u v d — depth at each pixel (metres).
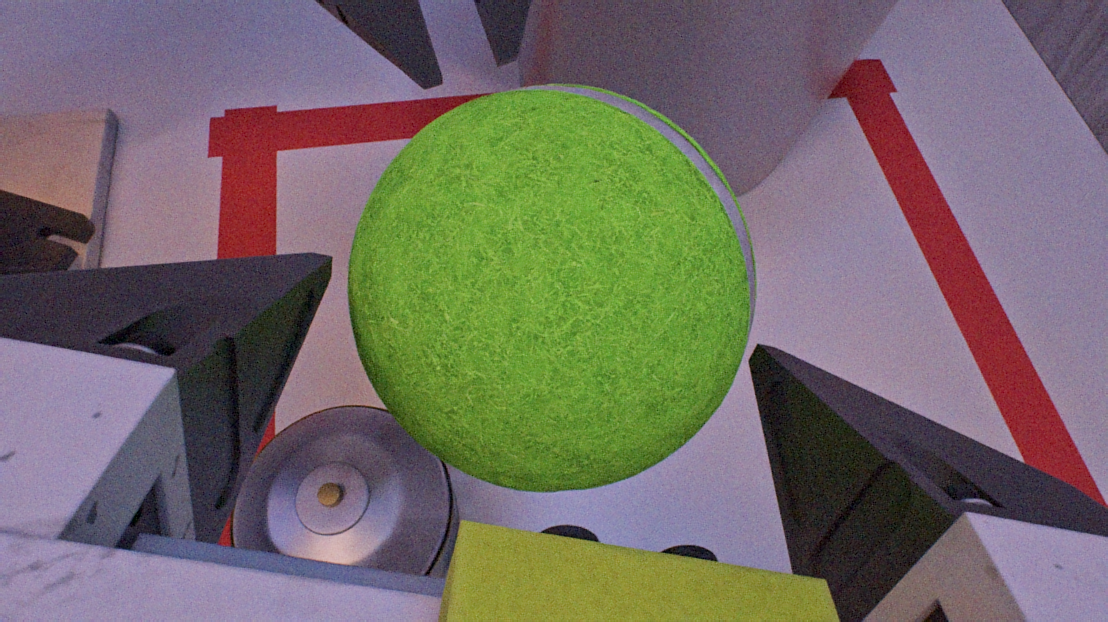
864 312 0.475
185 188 0.490
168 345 0.077
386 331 0.118
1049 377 0.460
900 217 0.514
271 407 0.108
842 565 0.100
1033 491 0.094
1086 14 0.558
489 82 0.553
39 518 0.053
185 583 0.051
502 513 0.399
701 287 0.114
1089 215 0.525
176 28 0.561
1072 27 0.572
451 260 0.109
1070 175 0.543
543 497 0.404
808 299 0.477
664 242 0.110
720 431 0.429
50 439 0.059
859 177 0.530
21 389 0.062
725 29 0.336
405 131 0.525
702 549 0.054
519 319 0.106
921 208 0.519
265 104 0.530
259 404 0.104
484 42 0.574
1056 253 0.507
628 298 0.107
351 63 0.555
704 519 0.404
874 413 0.112
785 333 0.464
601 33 0.365
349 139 0.518
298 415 0.419
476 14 0.589
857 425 0.104
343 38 0.567
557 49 0.402
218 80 0.538
